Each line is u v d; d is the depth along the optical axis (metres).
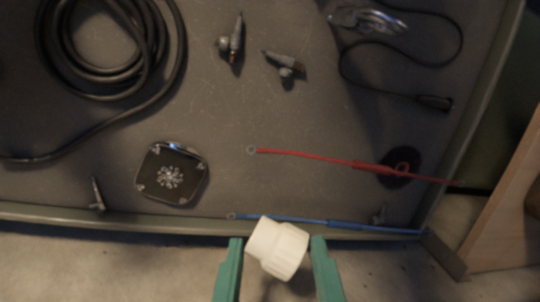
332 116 0.350
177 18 0.265
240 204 0.379
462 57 0.350
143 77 0.275
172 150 0.317
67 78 0.273
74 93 0.274
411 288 0.420
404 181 0.409
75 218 0.321
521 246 0.473
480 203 0.773
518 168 0.377
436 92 0.364
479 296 0.426
